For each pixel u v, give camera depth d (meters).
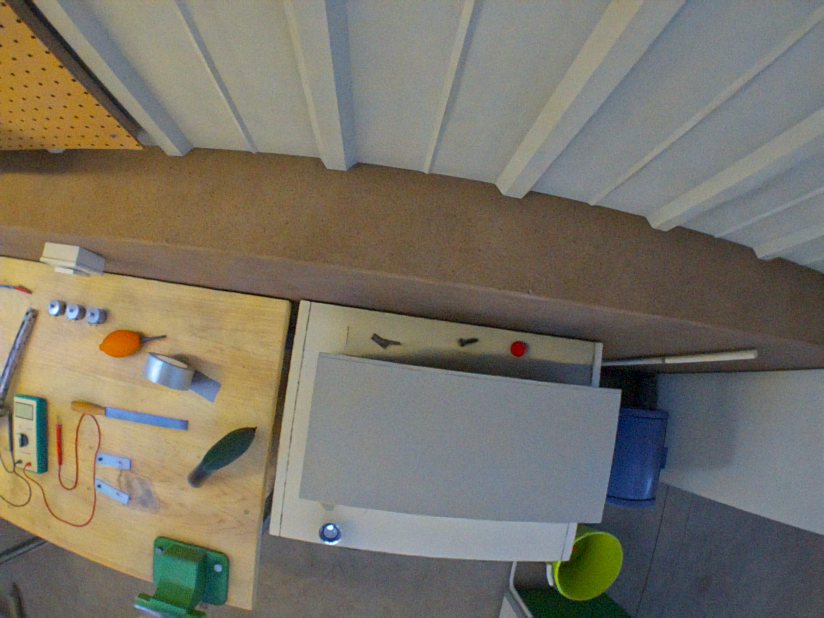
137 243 0.524
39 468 0.752
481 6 0.259
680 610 1.559
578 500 0.577
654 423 1.210
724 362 0.930
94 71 0.339
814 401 0.779
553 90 0.337
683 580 1.585
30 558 1.496
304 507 0.763
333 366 0.595
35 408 0.767
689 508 1.639
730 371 1.160
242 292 0.872
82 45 0.296
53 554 1.511
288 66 0.358
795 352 0.618
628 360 1.087
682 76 0.271
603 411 0.597
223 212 0.528
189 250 0.527
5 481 0.770
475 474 0.580
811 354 0.611
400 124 0.439
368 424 0.586
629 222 0.544
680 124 0.332
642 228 0.544
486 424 0.590
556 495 0.578
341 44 0.315
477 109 0.390
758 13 0.180
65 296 0.841
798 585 1.562
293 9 0.267
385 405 0.590
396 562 1.587
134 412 0.806
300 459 0.776
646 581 1.585
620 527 1.625
